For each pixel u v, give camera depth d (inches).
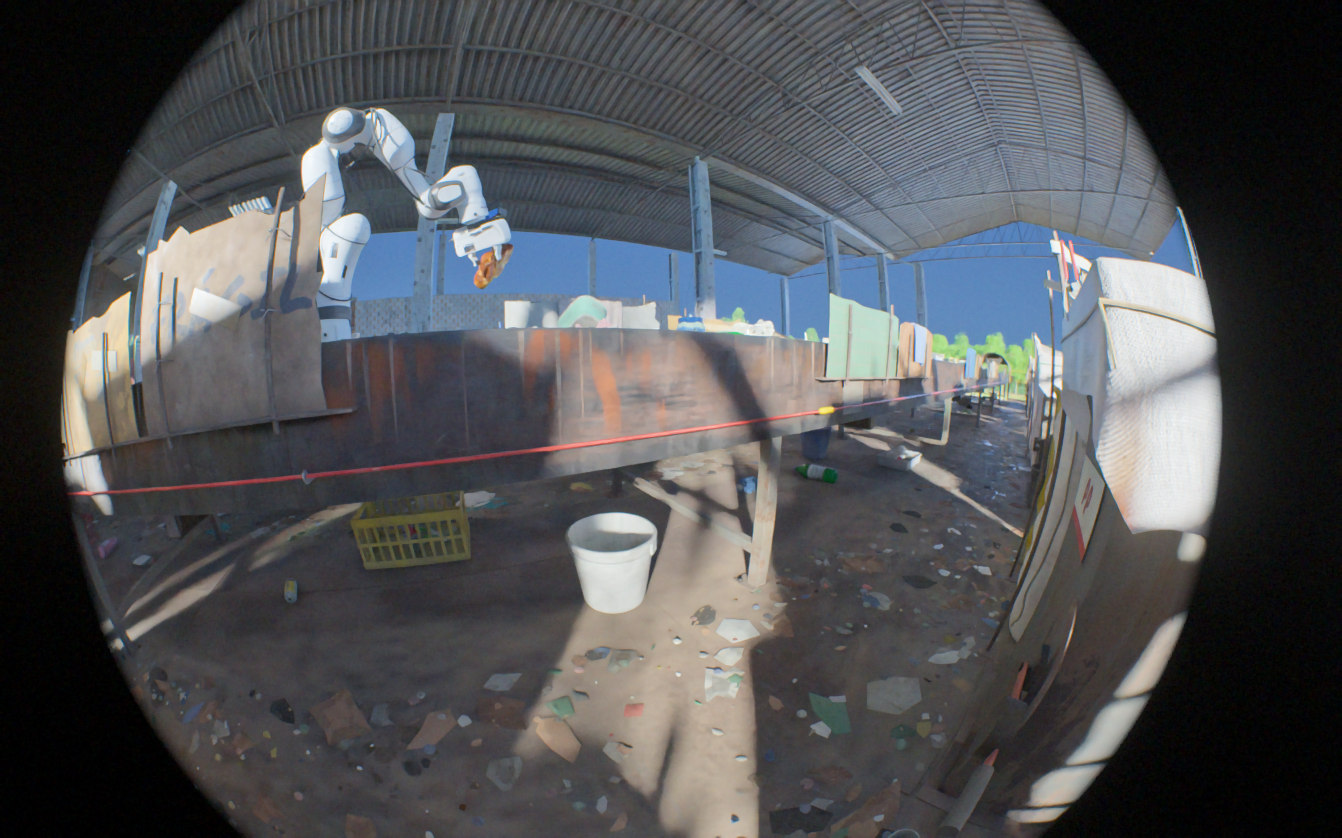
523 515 71.65
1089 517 8.67
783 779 16.55
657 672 31.20
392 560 46.30
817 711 23.03
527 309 72.11
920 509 62.56
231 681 11.62
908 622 31.75
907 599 36.12
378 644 29.39
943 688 19.91
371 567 44.54
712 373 35.31
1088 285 5.94
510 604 42.10
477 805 13.56
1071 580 8.83
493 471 26.05
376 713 19.58
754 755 19.69
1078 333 9.15
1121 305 3.62
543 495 83.52
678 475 97.85
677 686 29.09
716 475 96.83
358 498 20.77
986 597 30.16
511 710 24.78
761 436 40.25
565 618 40.12
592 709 26.08
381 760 14.56
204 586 21.94
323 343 18.20
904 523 57.83
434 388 23.06
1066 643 5.35
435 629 34.71
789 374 41.50
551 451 28.23
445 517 50.00
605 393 29.90
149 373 7.52
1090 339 6.70
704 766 19.26
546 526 66.86
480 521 67.57
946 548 45.52
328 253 23.19
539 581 48.18
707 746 21.40
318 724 14.76
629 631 38.00
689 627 38.39
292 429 17.53
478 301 526.20
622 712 25.83
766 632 36.05
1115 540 4.80
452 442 24.21
